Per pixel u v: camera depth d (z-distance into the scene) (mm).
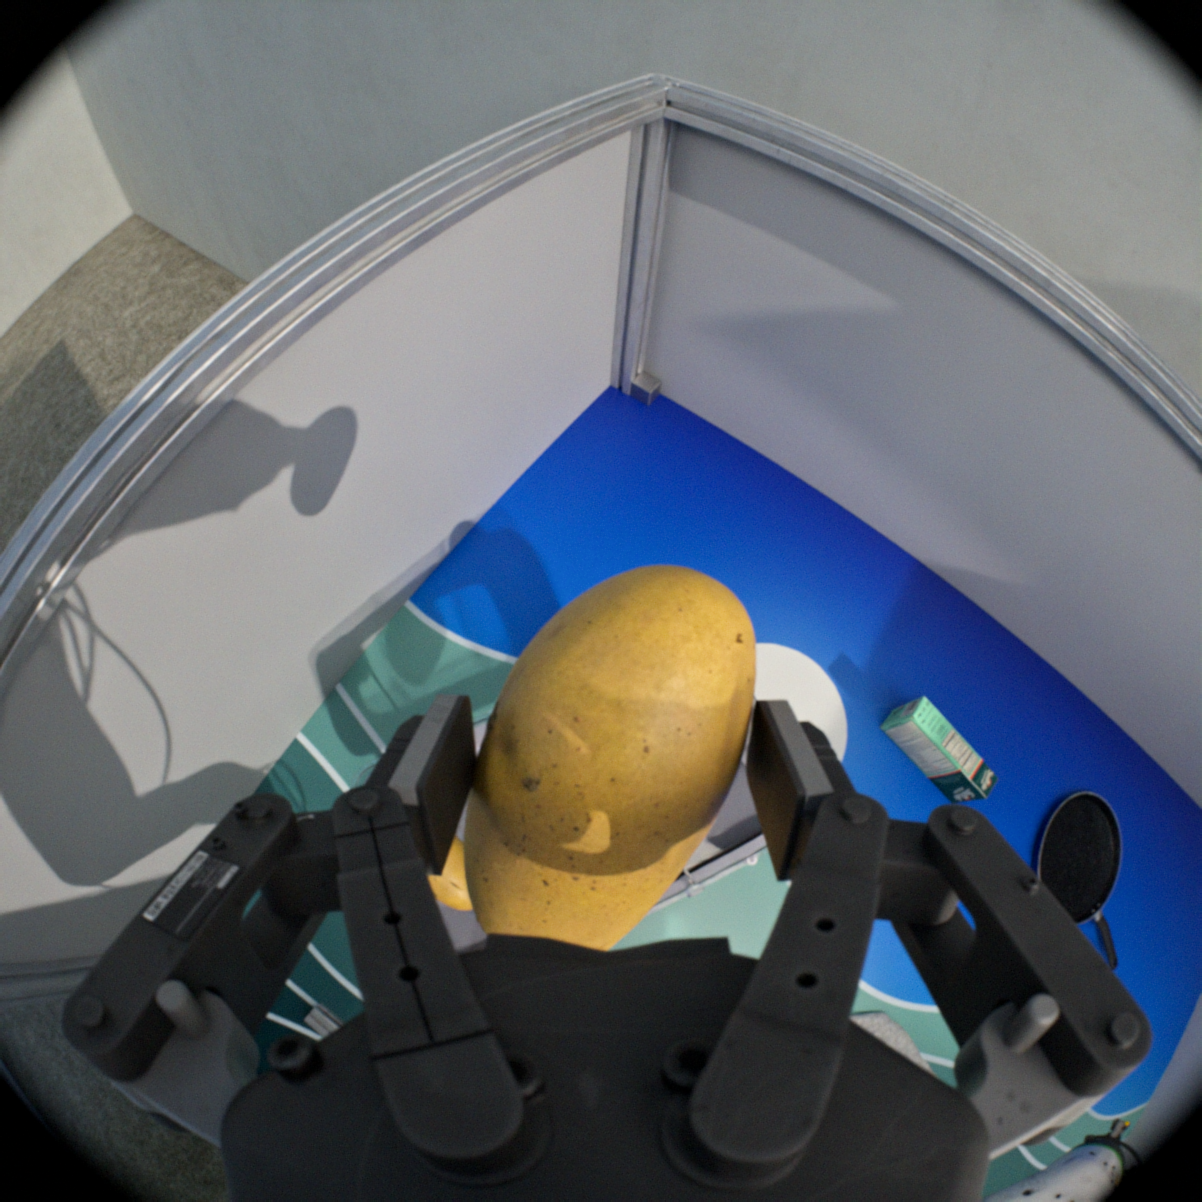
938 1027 619
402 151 1015
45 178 1812
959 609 876
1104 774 774
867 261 565
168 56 1006
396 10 660
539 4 567
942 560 866
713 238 669
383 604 773
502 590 844
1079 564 665
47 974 352
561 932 114
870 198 465
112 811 438
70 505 253
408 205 359
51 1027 974
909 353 628
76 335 2198
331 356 438
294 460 473
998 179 457
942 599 881
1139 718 756
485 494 852
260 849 74
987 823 81
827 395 771
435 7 631
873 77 449
